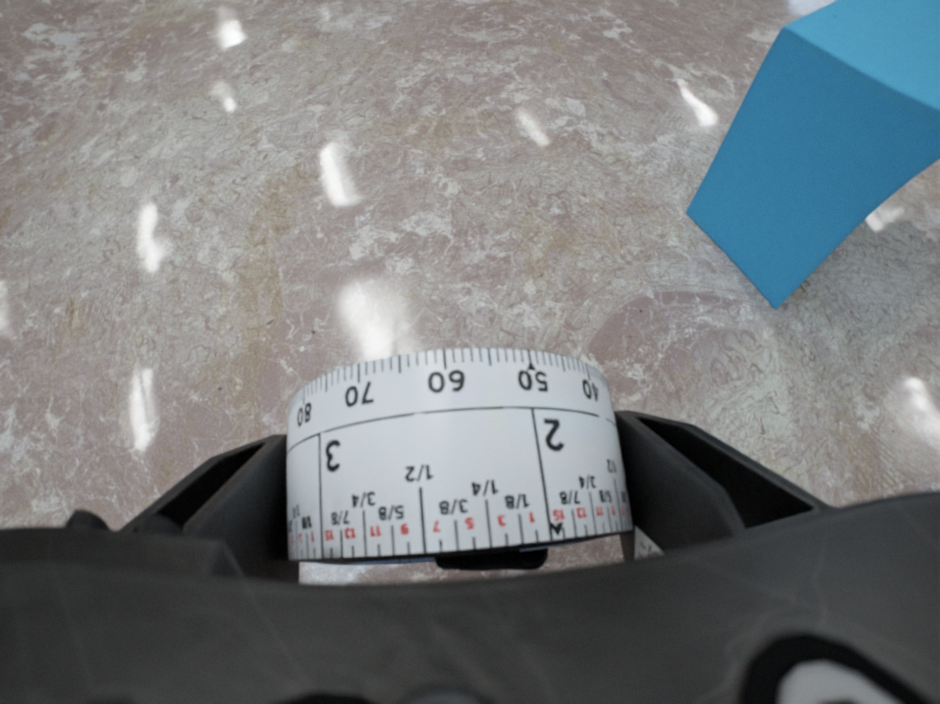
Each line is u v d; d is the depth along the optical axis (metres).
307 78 0.287
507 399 0.067
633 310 0.214
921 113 0.116
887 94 0.120
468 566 0.103
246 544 0.066
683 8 0.341
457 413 0.065
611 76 0.286
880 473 0.179
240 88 0.287
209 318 0.214
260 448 0.086
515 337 0.209
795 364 0.203
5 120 0.290
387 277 0.221
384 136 0.259
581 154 0.253
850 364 0.202
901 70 0.121
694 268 0.223
